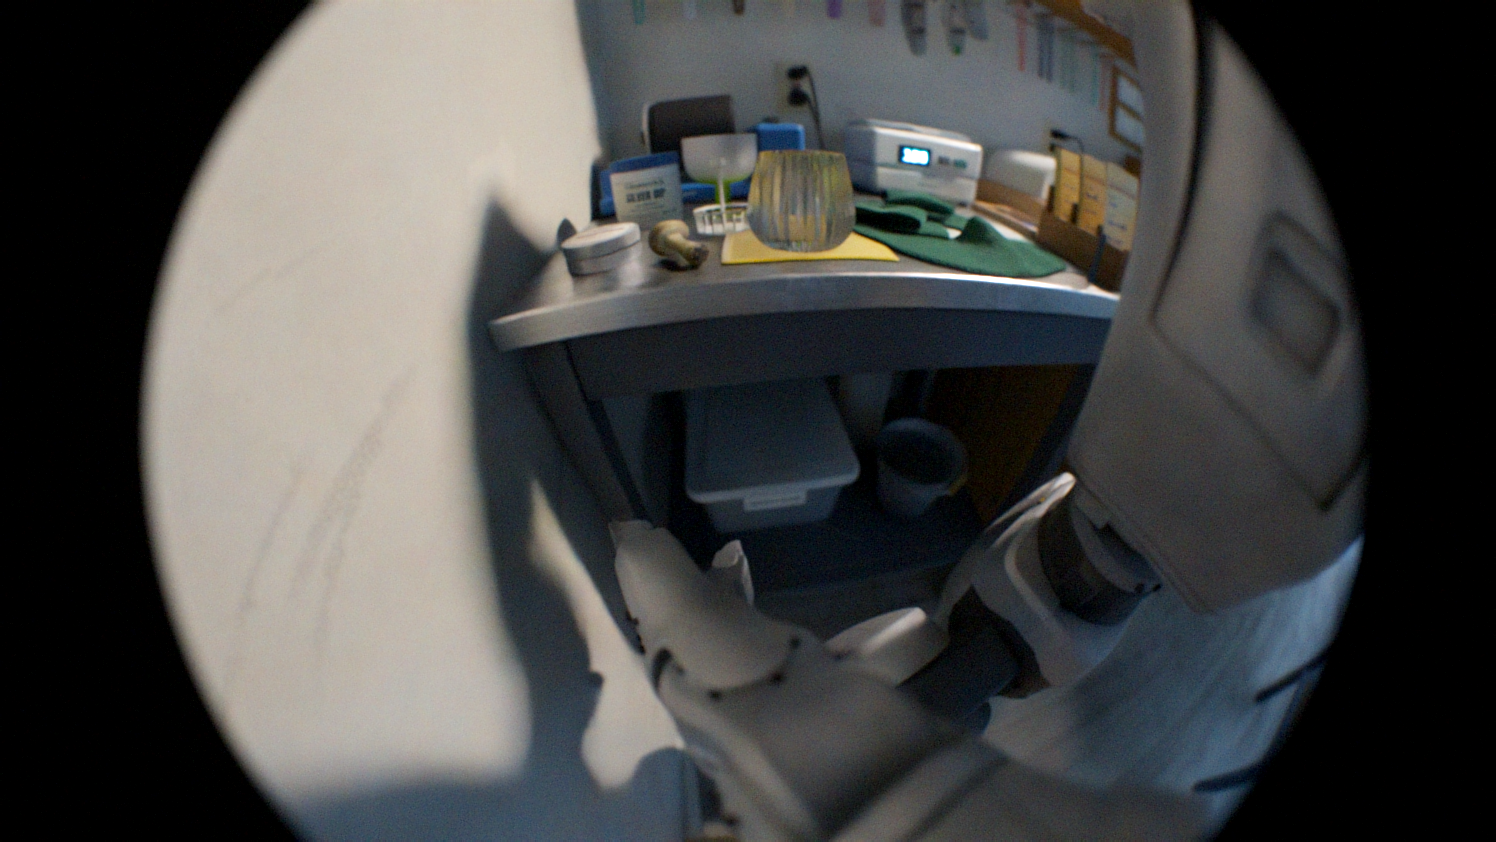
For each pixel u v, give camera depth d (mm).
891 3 363
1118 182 232
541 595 280
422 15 62
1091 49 309
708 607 134
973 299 265
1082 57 344
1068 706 564
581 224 440
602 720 320
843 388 814
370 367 125
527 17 177
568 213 393
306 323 78
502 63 177
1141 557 117
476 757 129
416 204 141
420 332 165
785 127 410
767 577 674
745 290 249
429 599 148
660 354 302
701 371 318
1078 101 441
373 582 109
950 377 924
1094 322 310
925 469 785
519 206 274
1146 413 70
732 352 308
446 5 75
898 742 60
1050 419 565
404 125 105
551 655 268
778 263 264
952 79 475
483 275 232
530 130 264
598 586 413
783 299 257
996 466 752
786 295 255
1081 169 265
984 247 282
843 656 212
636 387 321
